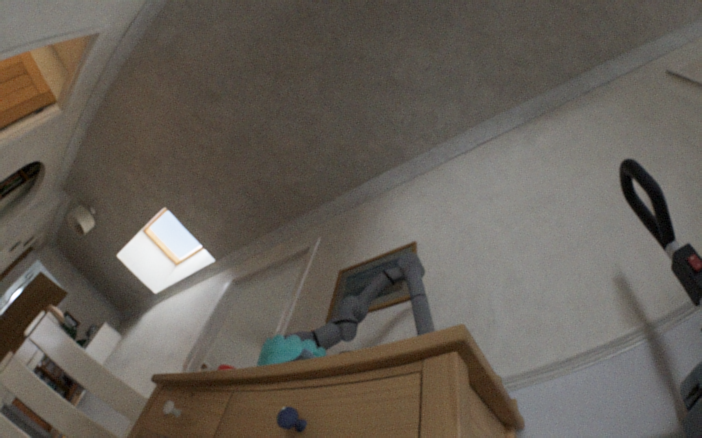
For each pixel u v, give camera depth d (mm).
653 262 557
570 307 661
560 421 467
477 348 360
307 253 1982
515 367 643
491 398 414
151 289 3410
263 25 1557
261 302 3007
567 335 611
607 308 581
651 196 380
